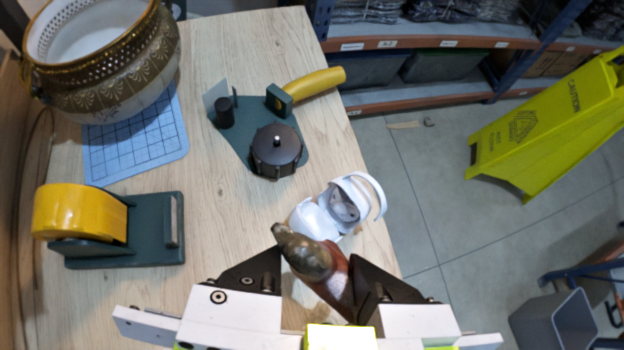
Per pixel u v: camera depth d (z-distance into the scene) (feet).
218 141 1.467
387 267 1.314
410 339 0.399
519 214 4.457
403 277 3.868
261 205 1.366
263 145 1.317
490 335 0.451
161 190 1.334
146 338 0.398
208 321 0.376
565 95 2.955
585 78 2.687
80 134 1.391
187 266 1.216
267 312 0.410
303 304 1.213
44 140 1.348
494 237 4.241
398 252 4.002
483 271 4.002
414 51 4.115
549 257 4.198
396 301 0.478
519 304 3.833
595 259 4.276
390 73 4.294
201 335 0.351
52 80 1.026
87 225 0.872
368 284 0.530
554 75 5.570
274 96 1.451
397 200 4.308
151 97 1.269
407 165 4.558
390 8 2.999
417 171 4.538
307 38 1.820
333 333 0.360
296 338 0.378
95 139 1.382
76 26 1.291
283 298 1.214
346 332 0.364
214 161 1.423
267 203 1.373
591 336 2.816
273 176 1.394
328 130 1.561
